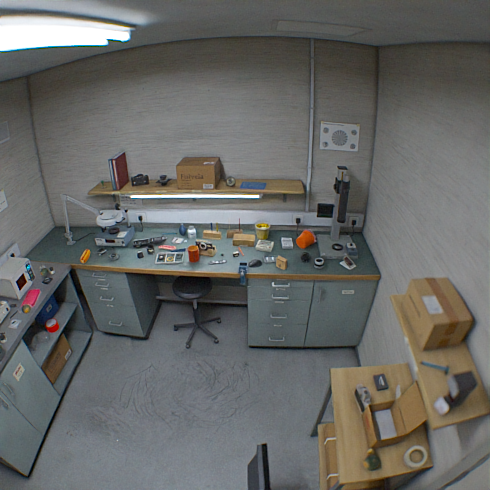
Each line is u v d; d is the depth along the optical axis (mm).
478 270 942
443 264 1233
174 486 1581
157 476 1639
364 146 2254
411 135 1544
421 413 1018
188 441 1906
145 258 2361
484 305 879
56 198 2719
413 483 1037
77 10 625
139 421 2027
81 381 2300
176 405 2177
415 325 1052
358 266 2200
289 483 1595
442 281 1097
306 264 2247
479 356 854
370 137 2212
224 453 1825
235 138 2332
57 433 1817
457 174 1096
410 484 1062
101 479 1552
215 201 2609
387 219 2006
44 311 2213
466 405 733
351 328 2393
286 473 1666
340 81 2027
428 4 525
